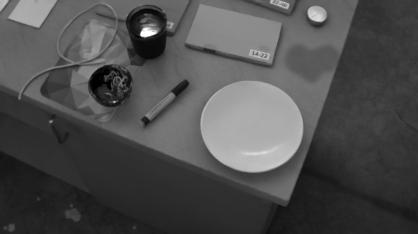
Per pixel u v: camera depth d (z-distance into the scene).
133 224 1.967
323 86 1.162
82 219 1.970
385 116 2.203
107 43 1.208
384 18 2.459
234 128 1.101
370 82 2.283
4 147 1.979
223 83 1.162
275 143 1.086
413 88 2.273
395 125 2.183
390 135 2.160
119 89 1.136
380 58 2.346
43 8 1.255
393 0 2.518
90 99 1.137
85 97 1.139
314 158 2.108
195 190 1.304
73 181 1.920
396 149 2.129
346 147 2.132
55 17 1.246
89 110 1.124
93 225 1.960
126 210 1.798
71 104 1.130
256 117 1.114
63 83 1.155
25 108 1.593
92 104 1.131
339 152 2.121
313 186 2.051
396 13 2.478
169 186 1.362
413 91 2.265
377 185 2.053
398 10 2.488
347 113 2.207
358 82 2.282
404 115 2.207
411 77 2.301
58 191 2.022
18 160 2.080
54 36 1.218
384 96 2.250
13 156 1.962
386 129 2.173
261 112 1.120
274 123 1.108
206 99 1.142
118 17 1.233
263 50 1.191
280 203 1.059
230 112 1.119
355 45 2.377
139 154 1.246
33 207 1.986
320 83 1.166
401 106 2.228
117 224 1.966
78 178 1.927
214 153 1.057
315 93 1.153
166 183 1.350
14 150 1.974
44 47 1.203
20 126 2.024
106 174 1.513
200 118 1.120
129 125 1.110
